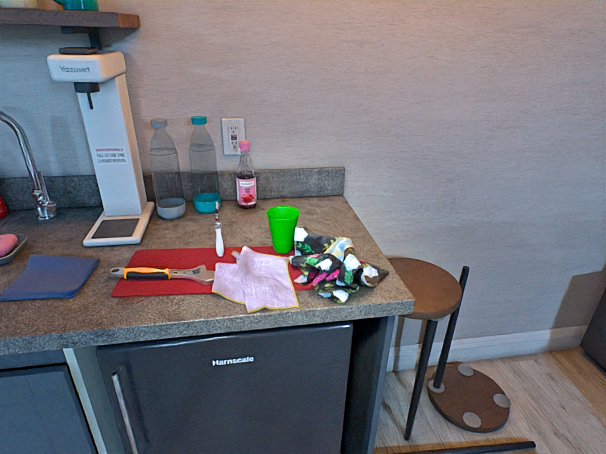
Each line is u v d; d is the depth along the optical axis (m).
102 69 0.863
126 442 0.922
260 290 0.844
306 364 0.910
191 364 0.849
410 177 1.410
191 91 1.153
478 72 1.278
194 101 1.167
